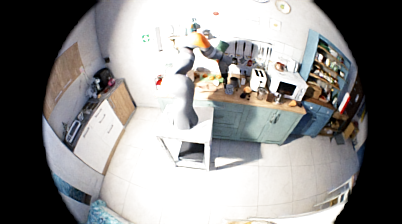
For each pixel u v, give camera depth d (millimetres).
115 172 1532
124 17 996
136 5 871
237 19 1035
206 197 1391
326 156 1547
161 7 966
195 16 1081
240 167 1646
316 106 1298
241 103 1257
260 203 1278
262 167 1620
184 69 836
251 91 1308
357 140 1291
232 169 1634
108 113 1570
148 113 2353
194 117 1049
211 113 1176
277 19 883
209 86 1345
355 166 1015
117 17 959
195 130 1054
